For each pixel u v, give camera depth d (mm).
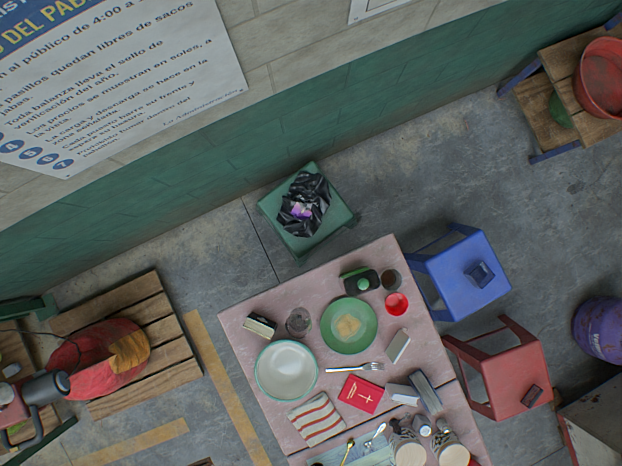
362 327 1592
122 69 687
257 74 965
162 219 1980
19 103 626
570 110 1775
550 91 2200
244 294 2316
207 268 2319
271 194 1877
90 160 973
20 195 970
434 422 1586
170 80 800
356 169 2331
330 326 1591
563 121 2125
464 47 1430
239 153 1521
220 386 2304
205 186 1757
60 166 922
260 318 1517
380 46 1115
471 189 2328
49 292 2316
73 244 1649
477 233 1874
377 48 1120
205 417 2300
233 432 2298
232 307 1598
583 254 2319
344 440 1584
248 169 1810
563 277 2316
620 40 1641
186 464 2293
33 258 1555
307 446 1589
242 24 735
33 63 555
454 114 2338
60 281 2254
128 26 587
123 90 753
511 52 1774
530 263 2318
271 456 2294
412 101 1915
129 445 2296
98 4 513
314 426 1575
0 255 1318
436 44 1282
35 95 629
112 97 757
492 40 1479
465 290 1867
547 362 2305
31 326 2312
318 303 1597
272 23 776
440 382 1589
